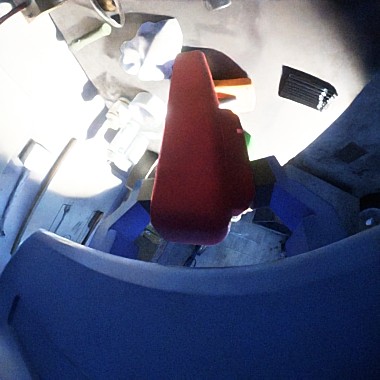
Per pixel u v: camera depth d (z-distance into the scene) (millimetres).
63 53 379
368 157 421
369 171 449
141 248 1261
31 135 393
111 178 840
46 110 413
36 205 444
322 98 130
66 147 540
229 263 1360
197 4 146
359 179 589
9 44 225
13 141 315
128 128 596
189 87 83
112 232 56
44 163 427
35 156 390
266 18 110
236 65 202
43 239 57
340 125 560
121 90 454
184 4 155
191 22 177
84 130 595
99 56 351
